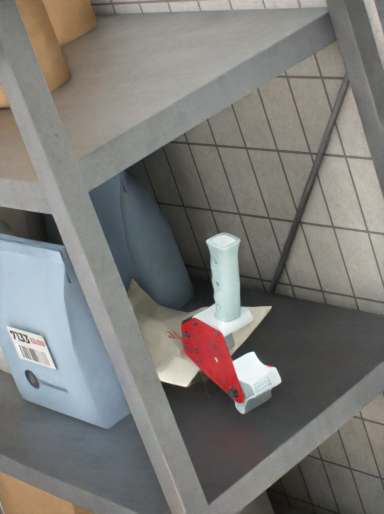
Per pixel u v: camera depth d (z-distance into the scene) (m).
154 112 1.396
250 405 1.645
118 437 1.698
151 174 2.018
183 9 1.765
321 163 1.719
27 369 1.800
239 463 1.557
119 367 1.383
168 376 1.743
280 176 1.794
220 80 1.440
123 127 1.384
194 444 1.626
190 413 1.694
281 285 1.918
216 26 1.625
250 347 1.798
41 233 2.100
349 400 1.626
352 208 1.719
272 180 1.811
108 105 1.472
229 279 1.569
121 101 1.469
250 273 1.959
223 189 1.904
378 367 1.651
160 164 1.987
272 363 1.741
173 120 1.407
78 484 1.628
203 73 1.465
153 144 1.394
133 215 1.910
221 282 1.574
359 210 1.711
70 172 1.297
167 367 1.761
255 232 1.899
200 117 1.429
